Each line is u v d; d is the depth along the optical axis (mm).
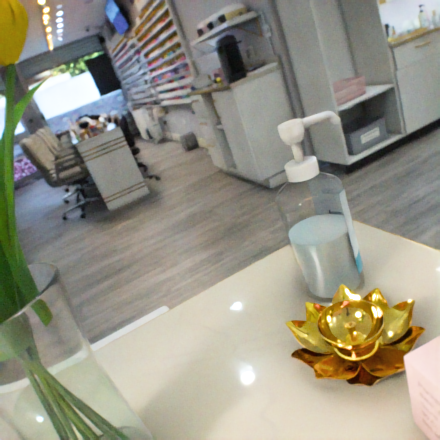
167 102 5965
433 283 396
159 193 4074
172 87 5560
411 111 2770
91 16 6899
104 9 6446
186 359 424
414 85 2724
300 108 2885
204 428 335
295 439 297
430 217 1910
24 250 3887
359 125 3030
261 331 422
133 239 3090
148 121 7186
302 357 346
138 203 4002
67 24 6753
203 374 394
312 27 2392
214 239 2553
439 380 222
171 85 5348
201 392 374
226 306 485
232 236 2498
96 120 4737
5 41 195
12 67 208
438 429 237
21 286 247
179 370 412
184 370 409
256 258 2136
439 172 2302
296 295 456
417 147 2762
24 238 4319
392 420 281
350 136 2712
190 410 359
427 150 2654
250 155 2936
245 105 2770
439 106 2861
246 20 2779
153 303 2090
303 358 346
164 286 2216
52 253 3485
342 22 2829
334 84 2838
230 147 3254
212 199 3303
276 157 2966
